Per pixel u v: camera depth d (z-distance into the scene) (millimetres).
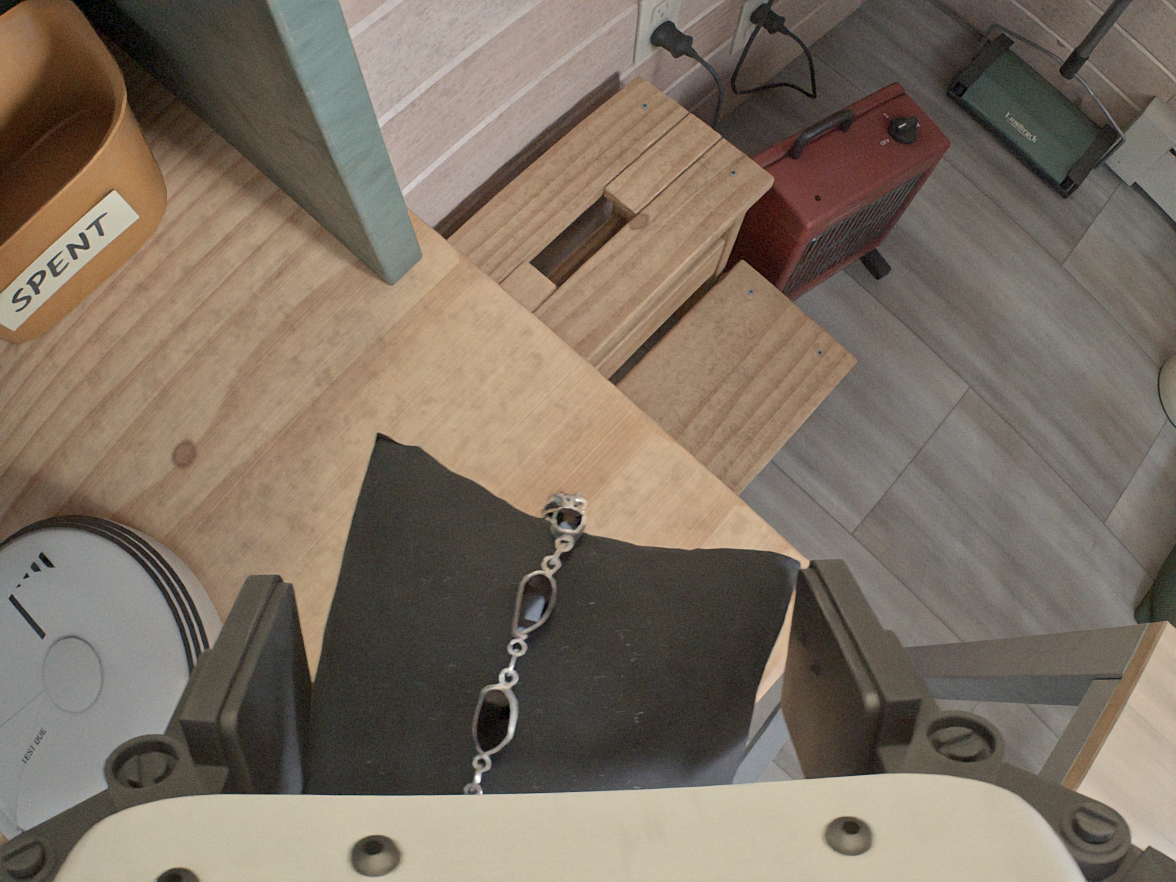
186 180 341
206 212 339
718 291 1069
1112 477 1286
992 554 1257
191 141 344
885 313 1305
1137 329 1329
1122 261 1348
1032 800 105
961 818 77
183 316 331
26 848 89
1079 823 98
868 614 130
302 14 179
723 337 1060
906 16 1404
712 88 1191
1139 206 1370
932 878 71
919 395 1288
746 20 1059
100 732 267
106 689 270
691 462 332
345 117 227
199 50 245
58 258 289
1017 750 1215
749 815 78
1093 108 1343
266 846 73
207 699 109
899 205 1143
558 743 130
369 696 134
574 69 841
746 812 79
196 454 323
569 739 130
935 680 671
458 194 867
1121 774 381
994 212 1345
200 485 322
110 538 284
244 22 190
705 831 77
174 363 328
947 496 1267
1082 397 1303
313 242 338
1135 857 98
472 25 645
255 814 76
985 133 1371
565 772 130
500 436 330
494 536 138
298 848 73
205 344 330
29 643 270
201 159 343
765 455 1040
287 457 325
